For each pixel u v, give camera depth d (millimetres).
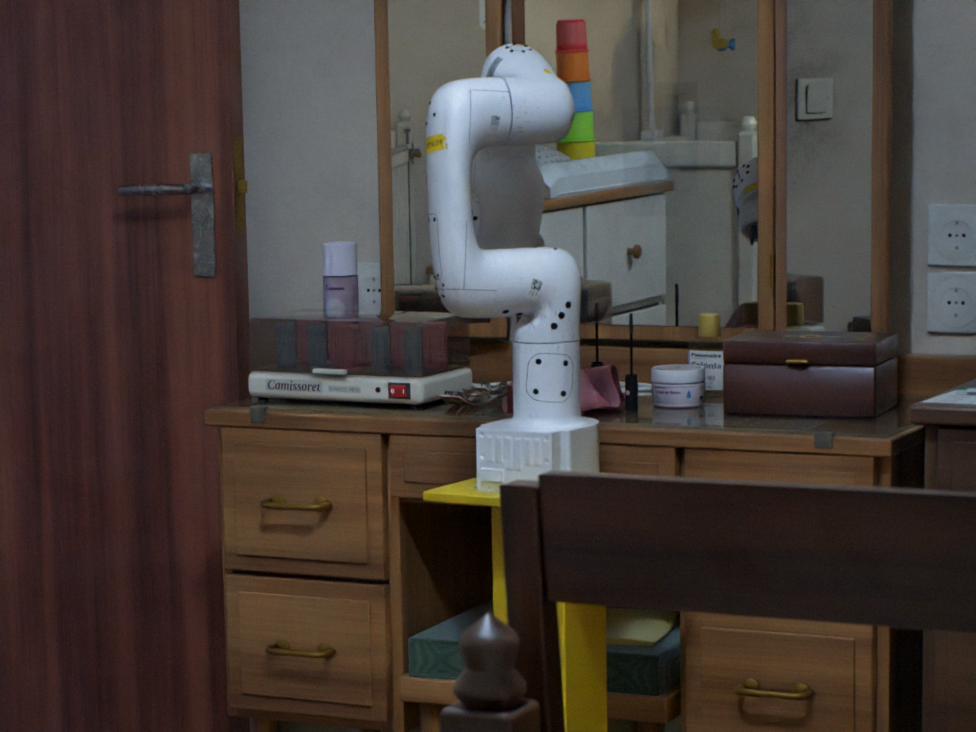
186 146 4260
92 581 4471
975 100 3874
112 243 4350
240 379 4290
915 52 3901
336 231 4351
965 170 3897
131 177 4314
